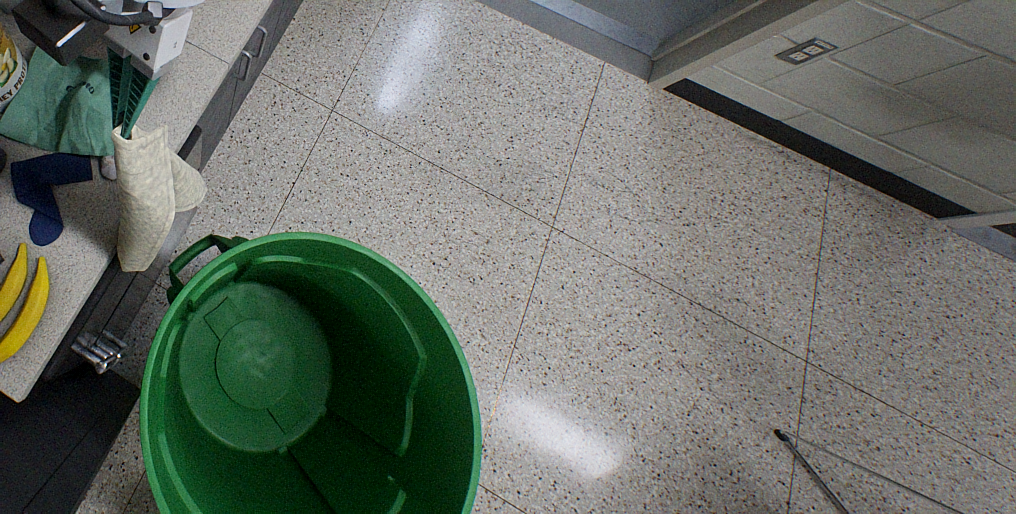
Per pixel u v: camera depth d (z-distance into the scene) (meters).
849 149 1.791
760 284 1.733
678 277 1.733
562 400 1.589
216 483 1.133
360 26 2.041
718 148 1.904
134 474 1.484
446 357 0.935
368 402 1.272
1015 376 1.656
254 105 1.906
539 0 2.108
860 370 1.647
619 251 1.757
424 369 1.028
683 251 1.764
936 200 1.778
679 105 1.962
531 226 1.778
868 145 1.743
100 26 0.304
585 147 1.889
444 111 1.922
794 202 1.840
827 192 1.857
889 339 1.684
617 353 1.642
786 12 1.533
